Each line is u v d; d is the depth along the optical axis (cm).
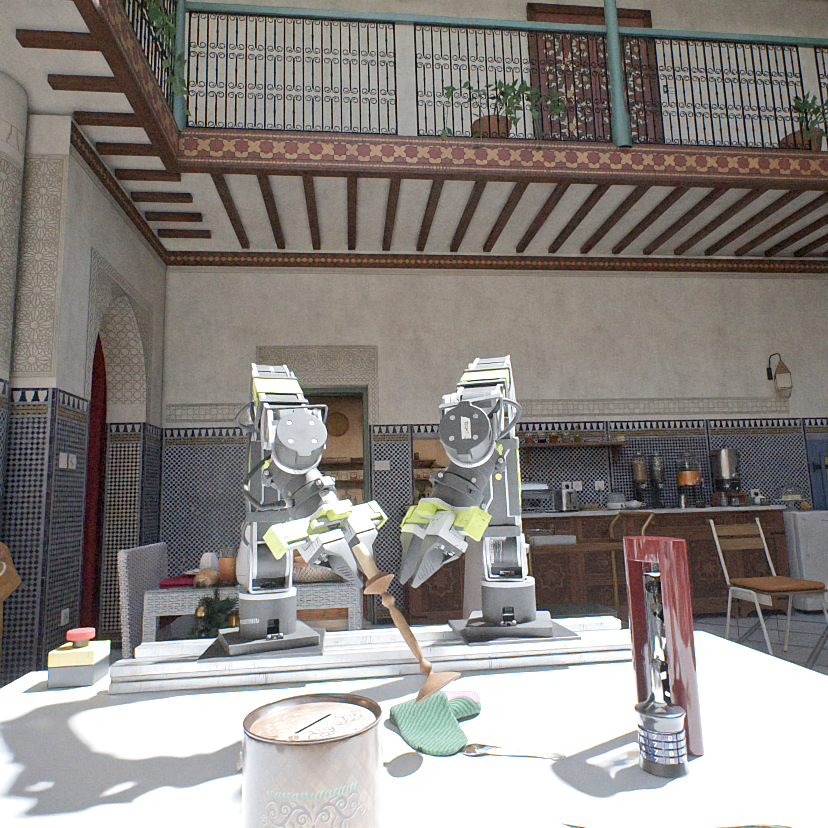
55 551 331.8
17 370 334.1
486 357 562.6
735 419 579.6
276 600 98.1
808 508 560.0
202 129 421.1
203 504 516.1
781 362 573.6
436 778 60.0
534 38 612.6
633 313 584.9
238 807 55.4
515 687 87.8
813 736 67.4
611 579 491.0
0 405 313.6
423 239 544.8
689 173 456.7
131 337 472.9
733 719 73.1
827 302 609.3
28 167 351.4
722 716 74.2
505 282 575.6
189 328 537.3
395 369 551.7
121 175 425.2
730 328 593.6
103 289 401.8
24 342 336.7
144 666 91.1
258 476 101.6
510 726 73.0
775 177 464.1
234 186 454.0
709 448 572.4
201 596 222.3
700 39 478.9
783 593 350.8
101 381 477.2
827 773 58.6
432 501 74.1
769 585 352.9
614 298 585.1
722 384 583.9
